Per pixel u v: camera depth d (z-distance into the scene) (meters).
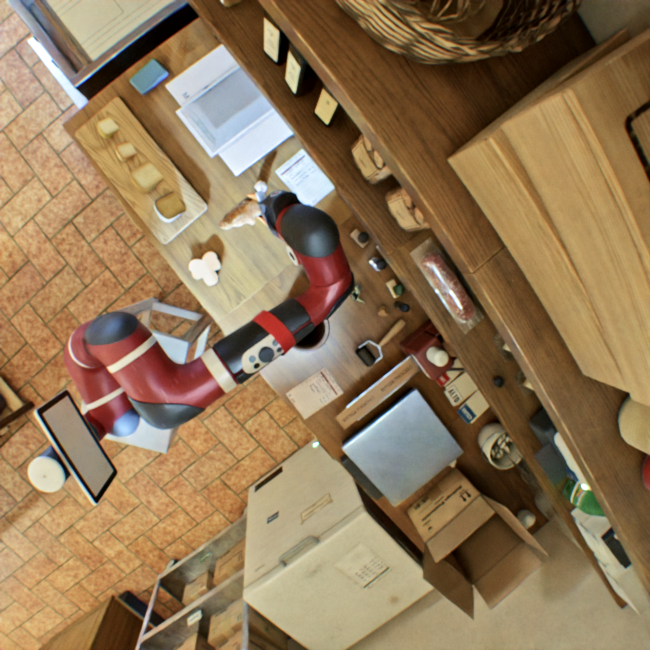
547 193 0.308
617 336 0.334
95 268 1.956
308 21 0.351
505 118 0.341
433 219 0.404
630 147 0.236
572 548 1.356
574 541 1.256
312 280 0.805
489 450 1.286
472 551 1.387
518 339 0.431
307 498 1.752
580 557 1.306
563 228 0.317
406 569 1.490
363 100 0.370
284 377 1.262
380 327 1.283
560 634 1.133
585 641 1.067
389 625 1.584
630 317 0.303
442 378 1.337
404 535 1.708
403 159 0.384
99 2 1.078
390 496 1.297
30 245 1.884
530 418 0.890
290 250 0.794
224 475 2.220
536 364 0.440
